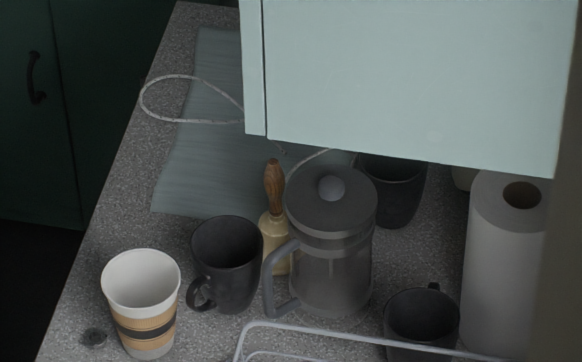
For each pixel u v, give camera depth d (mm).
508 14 1274
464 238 2079
